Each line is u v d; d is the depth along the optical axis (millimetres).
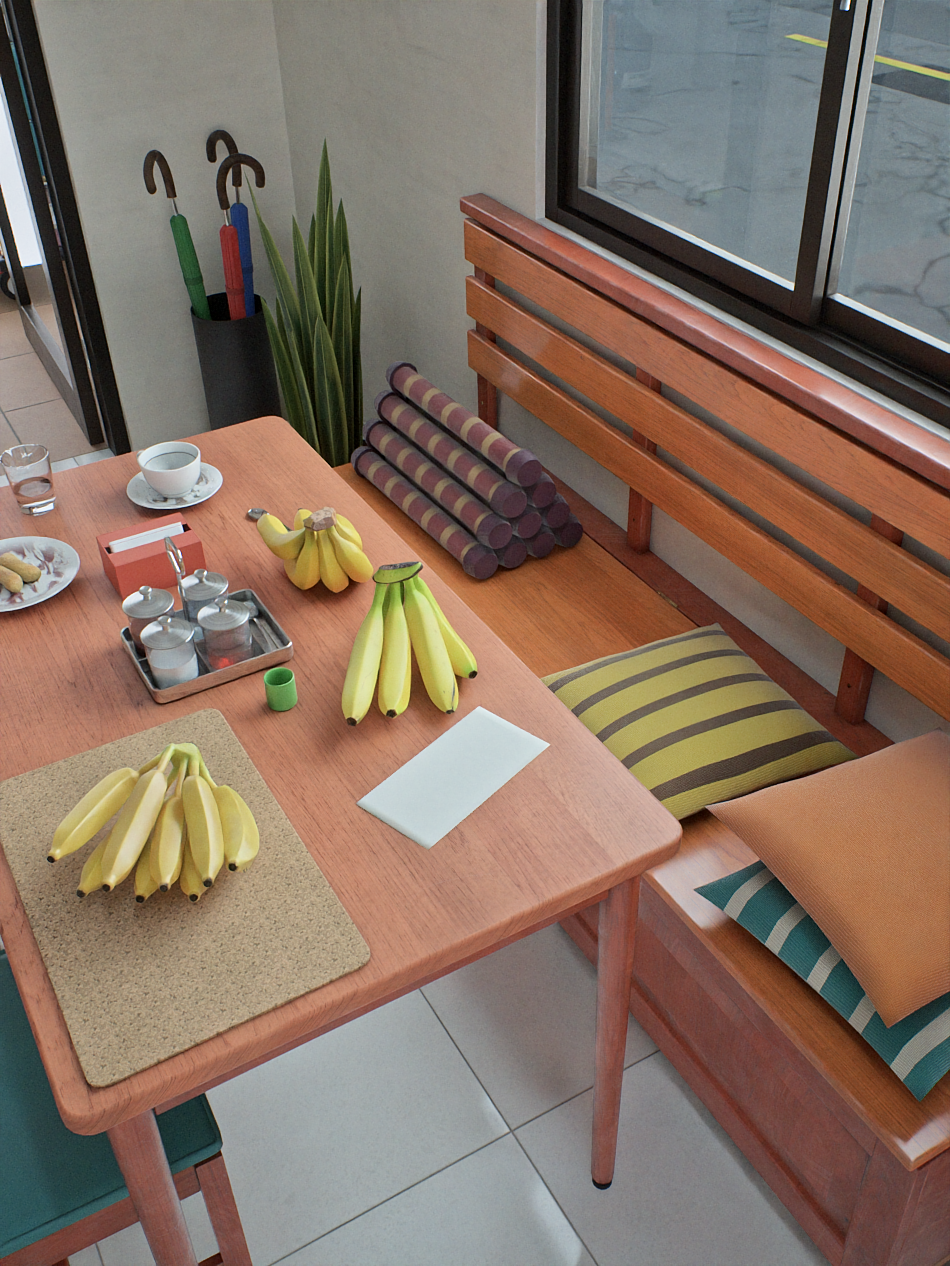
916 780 1606
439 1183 1863
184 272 3237
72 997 1232
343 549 1684
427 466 2468
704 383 2021
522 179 2402
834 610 1918
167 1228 1334
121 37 3045
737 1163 1876
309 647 1678
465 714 1560
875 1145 1493
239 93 3250
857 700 1969
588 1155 1892
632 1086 1982
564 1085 1986
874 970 1416
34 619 1744
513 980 2148
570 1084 1987
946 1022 1468
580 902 1428
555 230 2357
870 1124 1464
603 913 1482
